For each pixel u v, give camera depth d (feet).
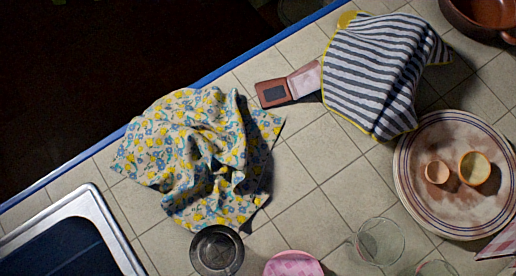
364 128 2.244
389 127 2.206
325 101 2.505
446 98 2.558
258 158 2.422
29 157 5.546
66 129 5.685
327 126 2.497
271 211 2.324
